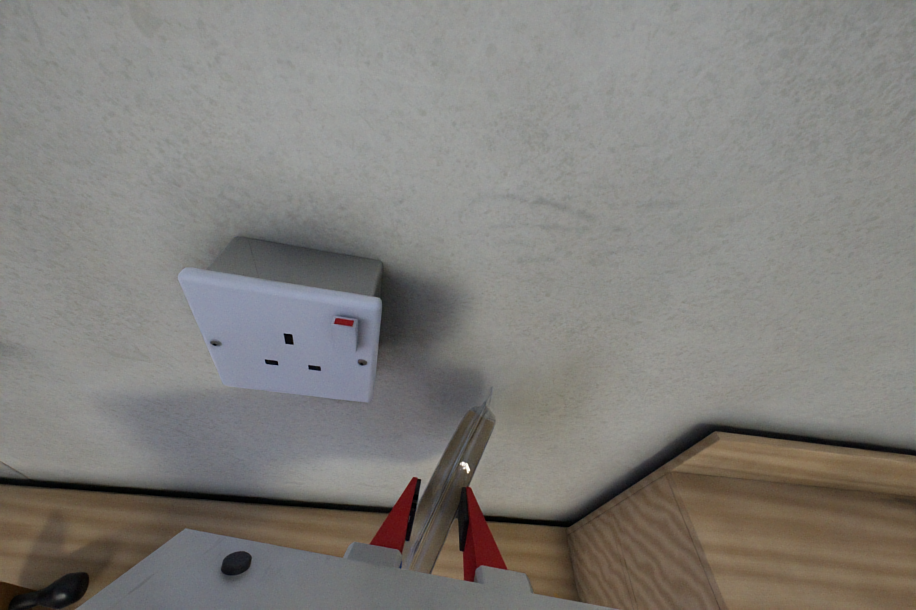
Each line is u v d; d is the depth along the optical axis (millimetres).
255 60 128
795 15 118
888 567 305
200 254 187
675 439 327
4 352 247
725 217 169
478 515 148
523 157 151
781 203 164
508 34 122
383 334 230
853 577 292
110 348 243
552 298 207
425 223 173
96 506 401
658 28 120
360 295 160
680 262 188
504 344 236
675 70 128
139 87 134
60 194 164
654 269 191
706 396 277
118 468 387
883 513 344
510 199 164
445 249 184
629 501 374
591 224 173
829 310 211
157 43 124
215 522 413
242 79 132
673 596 303
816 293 202
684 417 300
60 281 201
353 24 120
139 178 159
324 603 76
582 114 139
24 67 130
